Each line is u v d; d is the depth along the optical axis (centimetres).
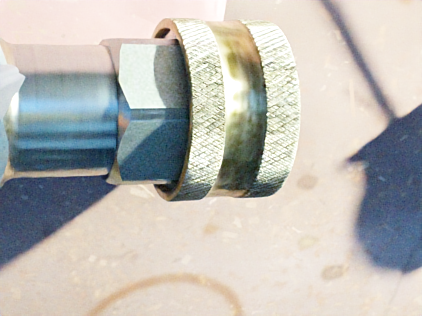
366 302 36.9
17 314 31.5
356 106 30.4
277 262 33.9
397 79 30.2
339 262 34.9
